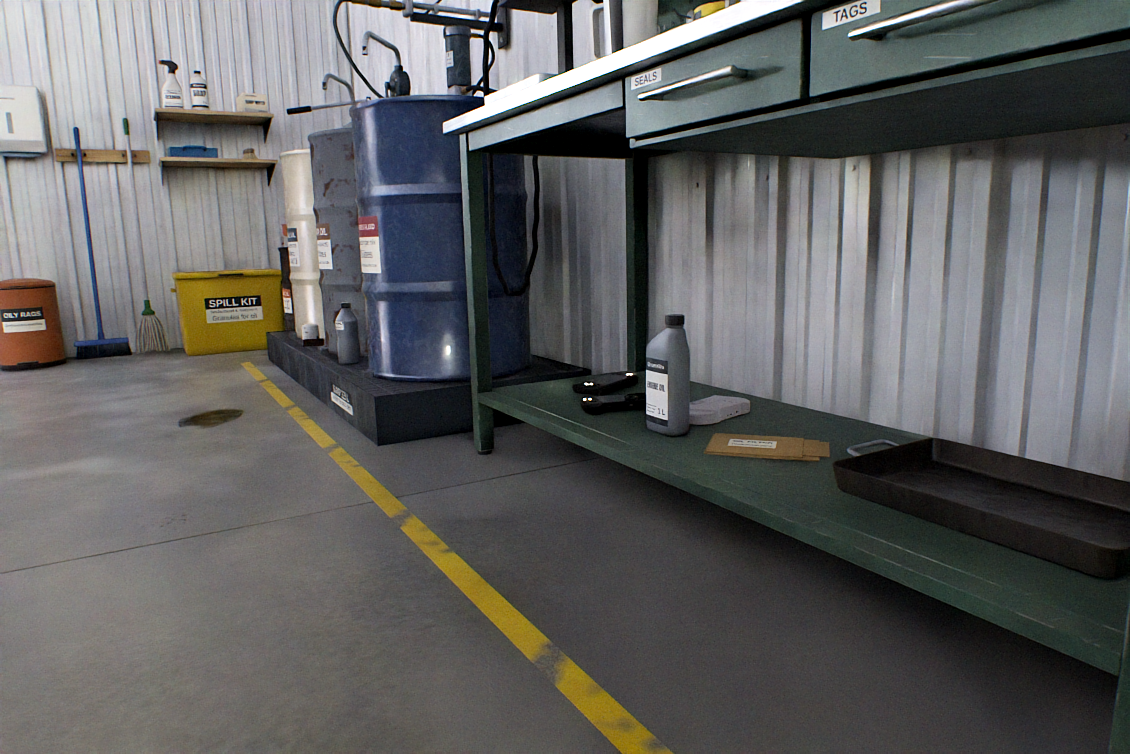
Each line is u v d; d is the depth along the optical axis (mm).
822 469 1299
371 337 2475
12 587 1310
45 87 3986
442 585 1290
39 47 3948
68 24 4011
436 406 2268
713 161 1996
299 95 4666
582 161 2565
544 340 2941
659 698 956
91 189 4182
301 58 4639
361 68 4678
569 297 2746
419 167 2253
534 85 1503
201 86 4124
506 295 2428
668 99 1199
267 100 4571
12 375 3647
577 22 2493
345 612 1202
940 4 751
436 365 2364
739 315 1982
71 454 2179
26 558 1435
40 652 1093
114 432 2435
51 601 1255
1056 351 1296
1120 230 1187
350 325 2754
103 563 1407
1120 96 895
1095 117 1062
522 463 1991
